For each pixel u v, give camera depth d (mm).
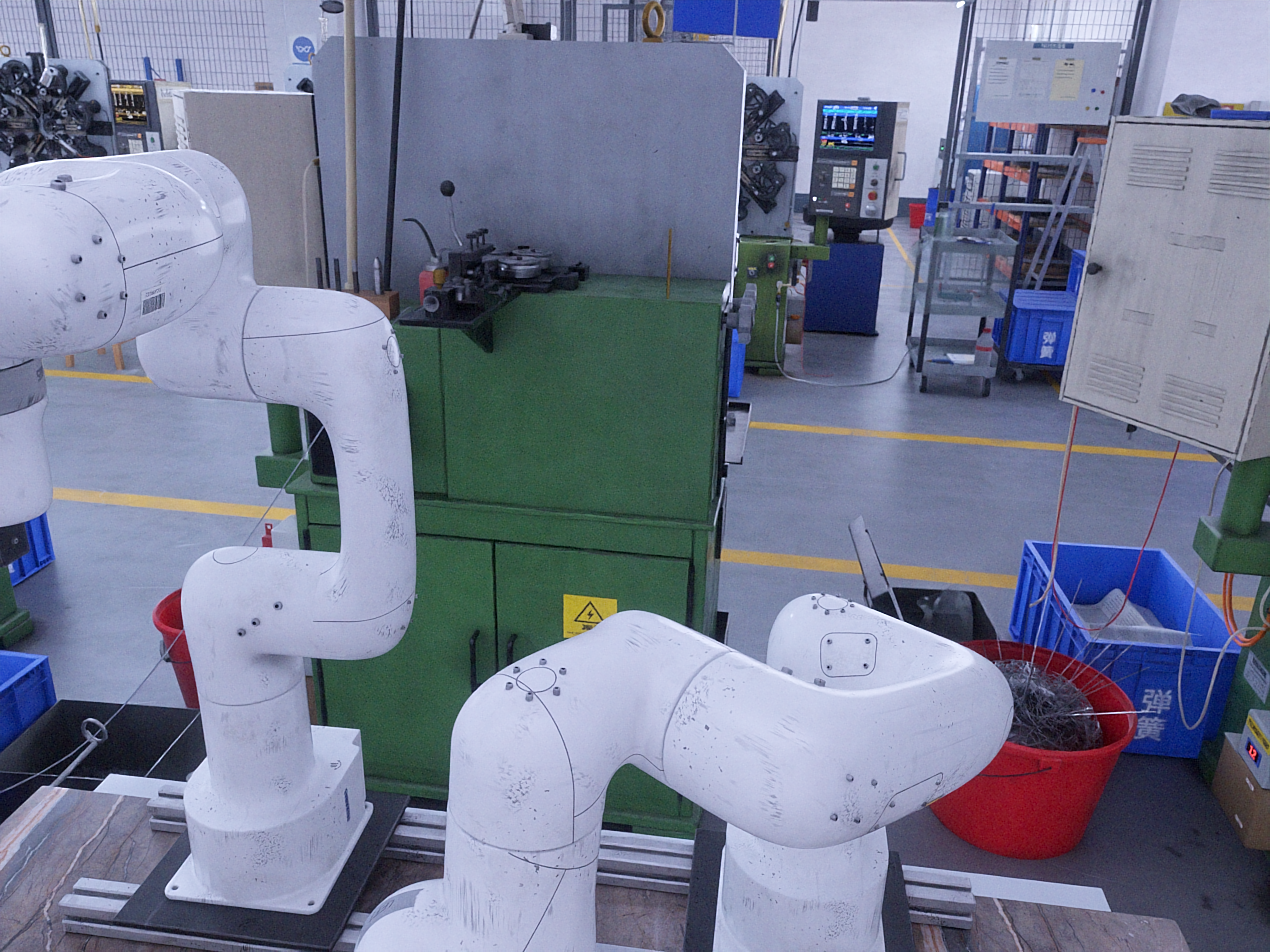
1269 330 1830
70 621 3046
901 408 5334
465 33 13847
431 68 1954
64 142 6231
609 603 2009
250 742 764
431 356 1914
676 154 1935
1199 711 2498
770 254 5646
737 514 3940
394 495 694
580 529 1975
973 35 12842
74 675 2773
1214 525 2076
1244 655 2352
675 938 820
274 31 8180
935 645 644
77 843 906
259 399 678
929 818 2308
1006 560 3608
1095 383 2176
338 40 1964
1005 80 7869
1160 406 2042
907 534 3801
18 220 413
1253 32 7077
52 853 894
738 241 2067
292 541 2119
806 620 688
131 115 6108
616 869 871
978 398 5547
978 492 4224
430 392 1941
